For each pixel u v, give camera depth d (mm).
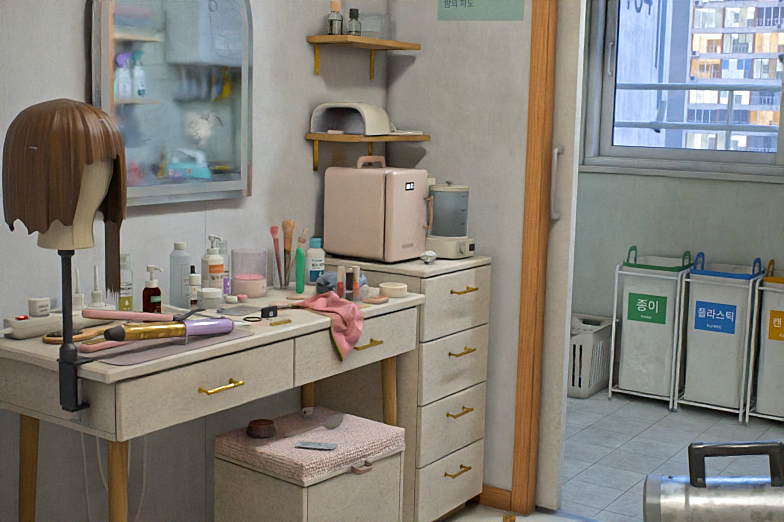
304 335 2400
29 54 2225
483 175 3178
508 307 3175
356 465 2434
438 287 2904
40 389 2088
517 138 3100
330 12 3069
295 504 2325
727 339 4242
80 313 2264
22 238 2257
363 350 2601
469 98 3179
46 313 2205
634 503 3327
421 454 2917
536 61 3028
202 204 2707
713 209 4489
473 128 3181
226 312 2491
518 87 3081
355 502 2452
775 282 4100
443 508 3053
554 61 3054
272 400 3023
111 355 2026
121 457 2022
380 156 3056
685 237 4572
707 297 4266
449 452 3049
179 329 2116
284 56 2918
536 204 3075
